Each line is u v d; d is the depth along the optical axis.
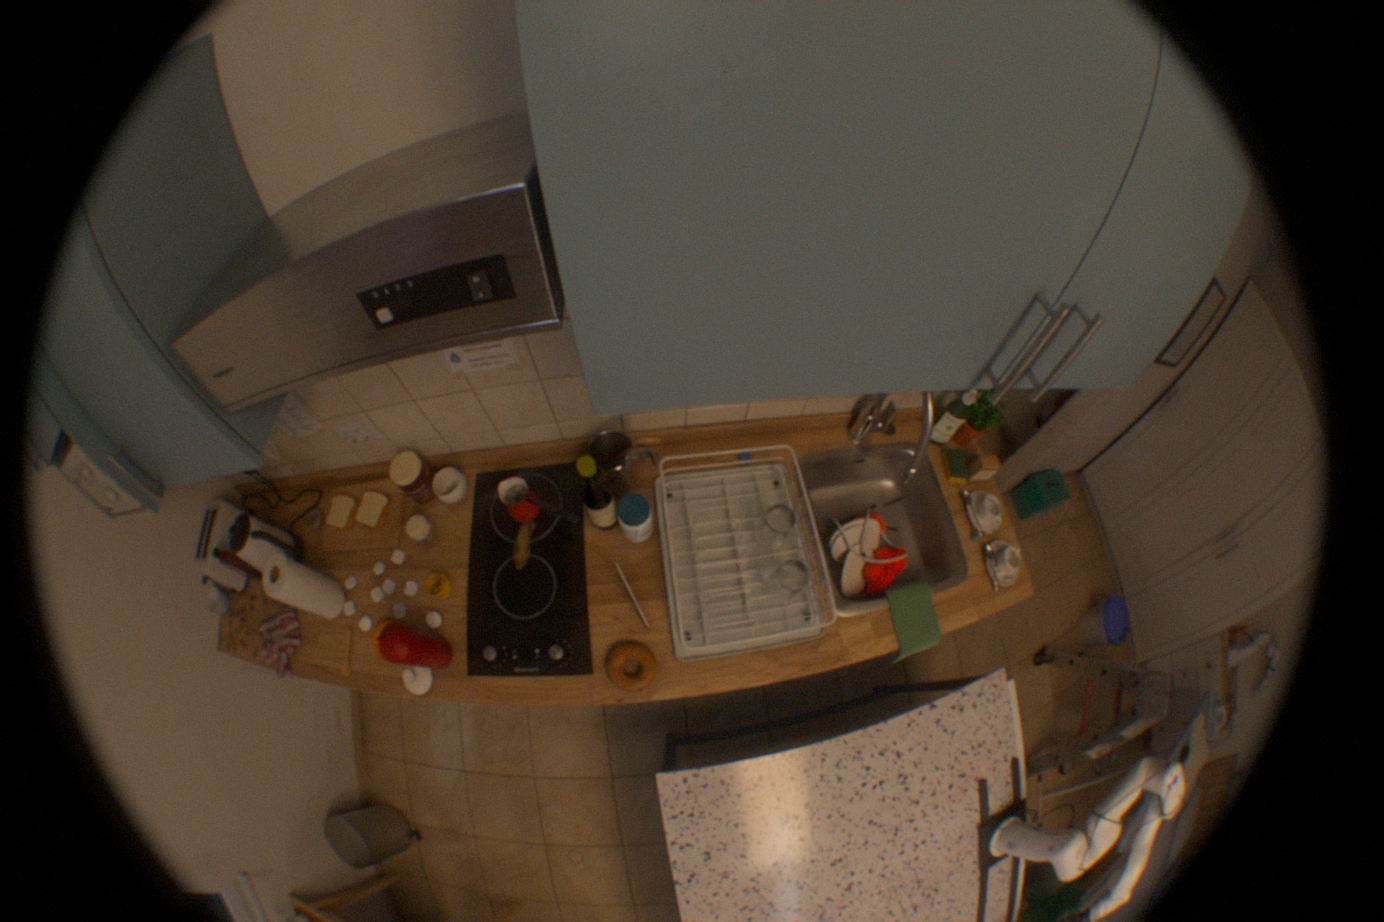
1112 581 1.616
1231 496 0.612
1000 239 0.248
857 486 1.152
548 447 0.995
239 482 0.896
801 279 0.295
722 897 0.555
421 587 0.844
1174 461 1.103
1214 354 0.668
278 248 0.230
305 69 0.171
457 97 0.314
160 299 0.157
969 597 0.833
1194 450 0.929
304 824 0.648
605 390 0.386
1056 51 0.076
